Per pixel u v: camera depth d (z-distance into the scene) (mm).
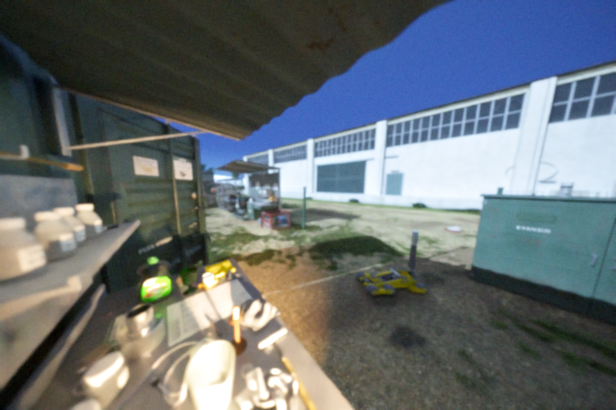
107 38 409
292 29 349
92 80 593
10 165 452
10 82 457
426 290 1640
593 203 1317
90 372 347
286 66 450
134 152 1291
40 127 598
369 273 1931
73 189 619
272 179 4820
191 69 495
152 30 378
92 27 381
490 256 1781
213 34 385
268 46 398
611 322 1298
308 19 328
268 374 394
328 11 318
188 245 1966
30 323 399
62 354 439
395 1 290
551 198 1443
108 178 1060
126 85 619
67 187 586
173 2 320
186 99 674
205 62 470
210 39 398
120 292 725
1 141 437
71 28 401
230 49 423
